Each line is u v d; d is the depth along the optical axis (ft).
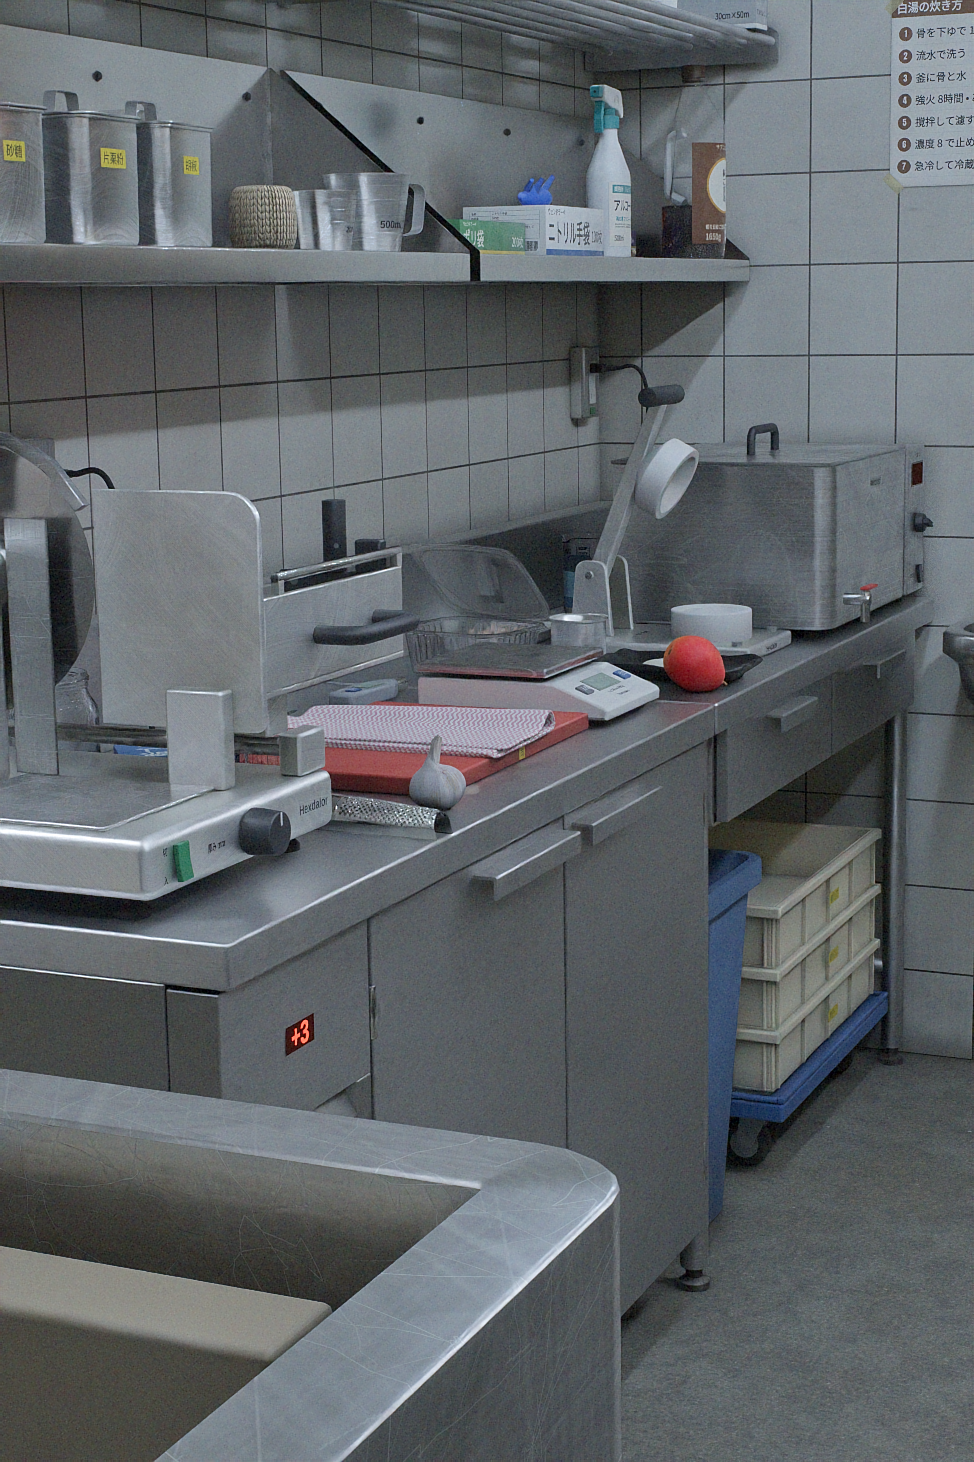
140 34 9.194
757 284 13.248
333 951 6.894
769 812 13.745
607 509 13.501
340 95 10.666
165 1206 1.382
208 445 9.830
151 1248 1.391
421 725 8.915
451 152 11.742
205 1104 1.427
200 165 8.224
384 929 7.190
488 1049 7.960
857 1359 9.736
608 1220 1.266
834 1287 10.445
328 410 10.761
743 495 11.551
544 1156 1.331
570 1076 8.655
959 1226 11.102
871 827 13.508
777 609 11.578
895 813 13.174
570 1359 1.227
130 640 7.122
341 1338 1.102
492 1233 1.223
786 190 13.091
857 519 11.799
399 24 11.180
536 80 12.669
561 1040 8.555
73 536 7.152
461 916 7.699
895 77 12.741
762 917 11.490
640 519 11.789
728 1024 11.050
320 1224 1.339
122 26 9.079
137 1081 6.447
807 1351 9.818
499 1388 1.143
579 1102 8.753
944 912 13.417
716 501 11.612
